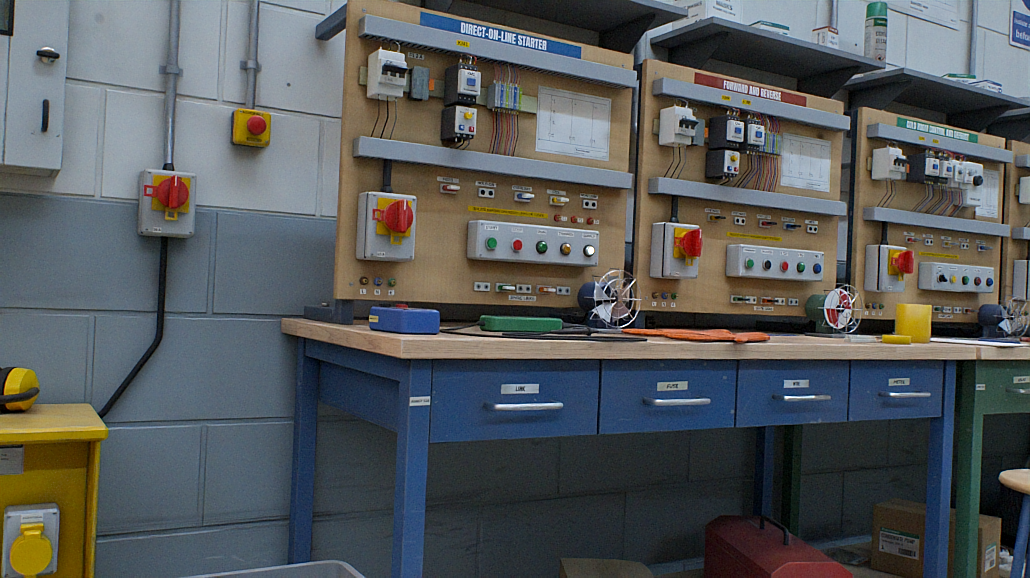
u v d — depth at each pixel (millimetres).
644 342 1601
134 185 1775
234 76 1871
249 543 1905
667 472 2499
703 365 1720
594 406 1589
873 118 2510
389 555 2072
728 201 2183
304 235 1954
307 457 1890
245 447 1898
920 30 3039
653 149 2106
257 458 1911
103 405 1754
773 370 1818
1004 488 2932
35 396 1578
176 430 1825
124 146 1765
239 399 1889
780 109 2264
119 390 1749
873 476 2957
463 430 1455
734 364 1762
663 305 2130
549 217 1959
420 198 1800
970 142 2681
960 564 2181
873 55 2738
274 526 1932
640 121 2103
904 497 3043
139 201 1766
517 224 1862
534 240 1882
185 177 1760
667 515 2502
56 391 1711
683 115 2053
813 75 2678
